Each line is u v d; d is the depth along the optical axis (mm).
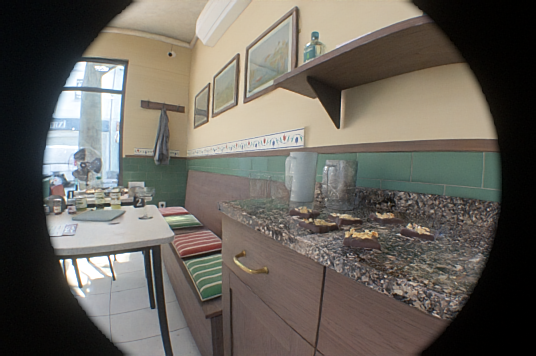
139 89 2496
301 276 378
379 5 639
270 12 1202
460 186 494
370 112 711
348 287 294
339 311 306
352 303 287
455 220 484
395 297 223
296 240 367
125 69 2417
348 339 289
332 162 626
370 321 262
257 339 533
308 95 870
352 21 742
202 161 2327
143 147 2607
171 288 1525
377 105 688
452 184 510
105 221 855
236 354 658
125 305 1242
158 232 777
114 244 627
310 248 339
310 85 693
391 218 482
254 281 522
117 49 2253
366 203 705
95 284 1405
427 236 354
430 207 538
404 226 450
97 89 2248
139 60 2443
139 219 936
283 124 1118
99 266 1696
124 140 2458
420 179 583
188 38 2647
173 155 2847
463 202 469
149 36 2430
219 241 1425
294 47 996
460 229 415
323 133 891
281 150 1121
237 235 598
